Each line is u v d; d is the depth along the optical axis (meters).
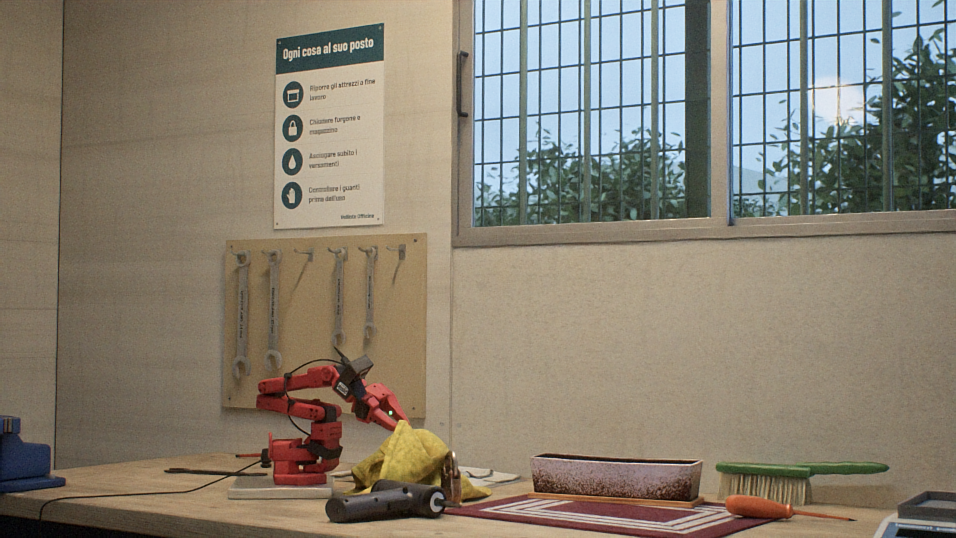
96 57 3.132
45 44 3.157
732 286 2.213
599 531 1.792
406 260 2.576
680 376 2.259
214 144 2.902
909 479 2.038
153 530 1.965
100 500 2.078
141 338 3.007
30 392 3.101
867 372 2.081
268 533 1.837
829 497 2.107
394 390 2.580
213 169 2.901
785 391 2.154
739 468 2.124
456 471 2.029
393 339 2.586
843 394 2.101
